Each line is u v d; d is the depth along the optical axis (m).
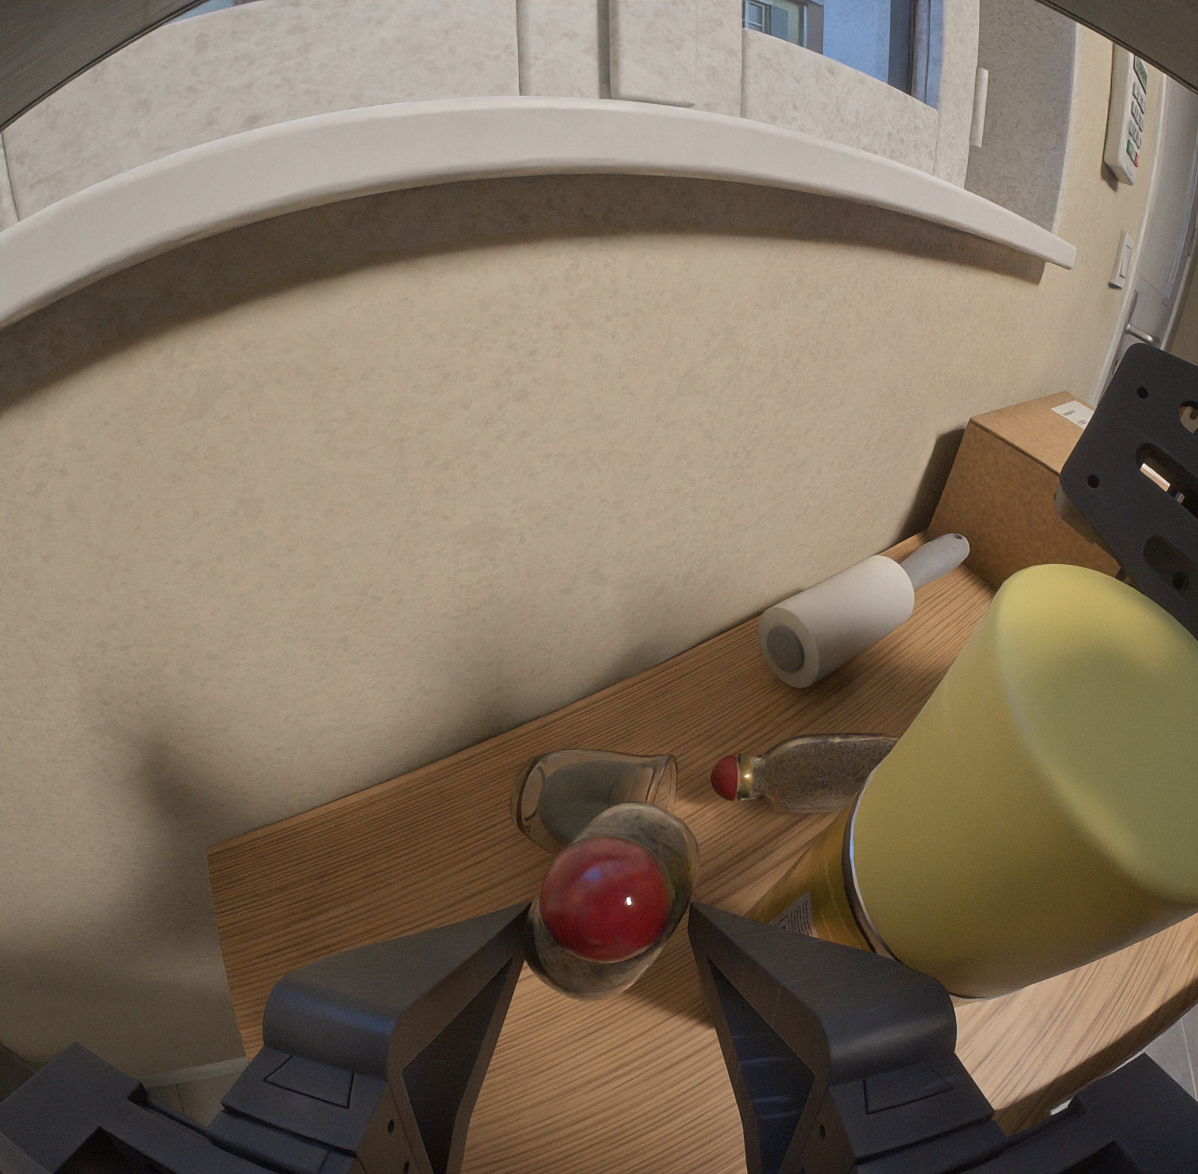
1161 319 0.720
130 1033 0.372
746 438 0.265
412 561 0.214
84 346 0.102
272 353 0.138
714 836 0.245
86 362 0.105
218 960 0.341
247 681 0.205
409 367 0.165
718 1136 0.139
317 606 0.203
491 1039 0.084
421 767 0.277
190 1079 0.570
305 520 0.179
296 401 0.152
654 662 0.353
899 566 0.313
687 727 0.293
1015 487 0.323
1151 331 0.696
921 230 0.226
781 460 0.290
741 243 0.190
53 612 0.137
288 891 0.219
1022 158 0.271
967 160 0.296
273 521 0.172
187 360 0.124
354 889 0.223
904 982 0.053
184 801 0.223
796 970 0.067
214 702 0.201
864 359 0.271
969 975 0.054
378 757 0.277
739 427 0.257
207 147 0.075
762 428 0.266
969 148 0.310
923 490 0.414
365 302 0.144
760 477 0.290
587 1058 0.169
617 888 0.075
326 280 0.133
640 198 0.160
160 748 0.198
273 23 0.106
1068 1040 0.130
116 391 0.116
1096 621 0.054
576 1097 0.156
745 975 0.077
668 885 0.081
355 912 0.215
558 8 0.148
